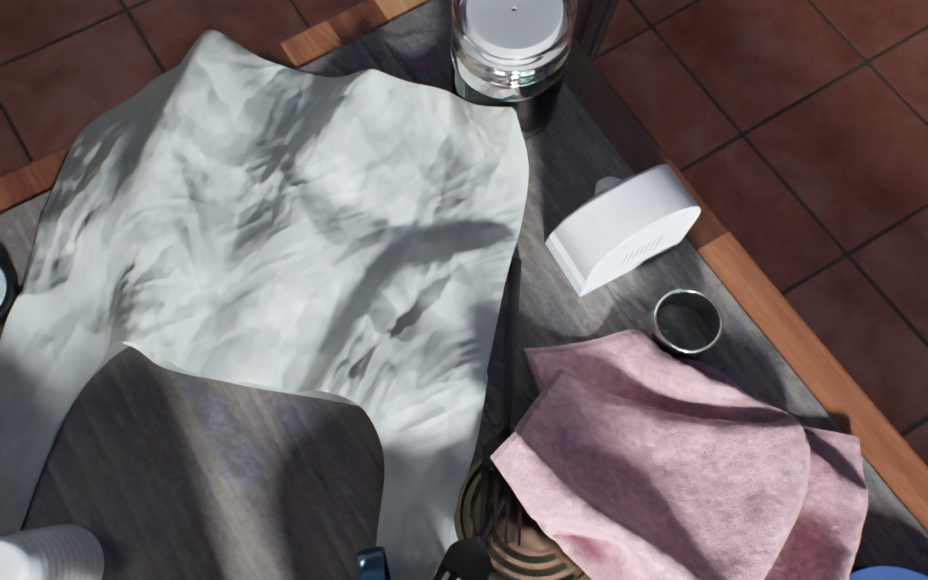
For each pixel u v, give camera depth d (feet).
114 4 5.678
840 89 5.457
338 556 1.635
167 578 1.624
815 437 1.699
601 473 1.550
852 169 5.263
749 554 1.543
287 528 1.653
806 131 5.355
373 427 1.720
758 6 5.677
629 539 1.432
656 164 1.935
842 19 5.635
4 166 5.267
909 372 4.826
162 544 1.645
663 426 1.648
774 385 1.752
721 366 1.766
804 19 5.638
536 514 1.468
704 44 5.579
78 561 1.547
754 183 5.232
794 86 5.466
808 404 1.739
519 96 1.735
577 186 1.910
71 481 1.686
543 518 1.463
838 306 4.960
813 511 1.632
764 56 5.545
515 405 1.736
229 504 1.669
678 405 1.699
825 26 5.618
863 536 1.652
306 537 1.648
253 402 1.739
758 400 1.644
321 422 1.724
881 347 4.875
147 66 5.519
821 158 5.290
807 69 5.509
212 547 1.642
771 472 1.585
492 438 1.573
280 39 5.595
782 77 5.490
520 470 1.454
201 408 1.735
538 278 1.833
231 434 1.716
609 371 1.751
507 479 1.482
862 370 4.829
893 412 4.748
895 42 5.572
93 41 5.581
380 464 1.695
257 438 1.713
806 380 1.762
